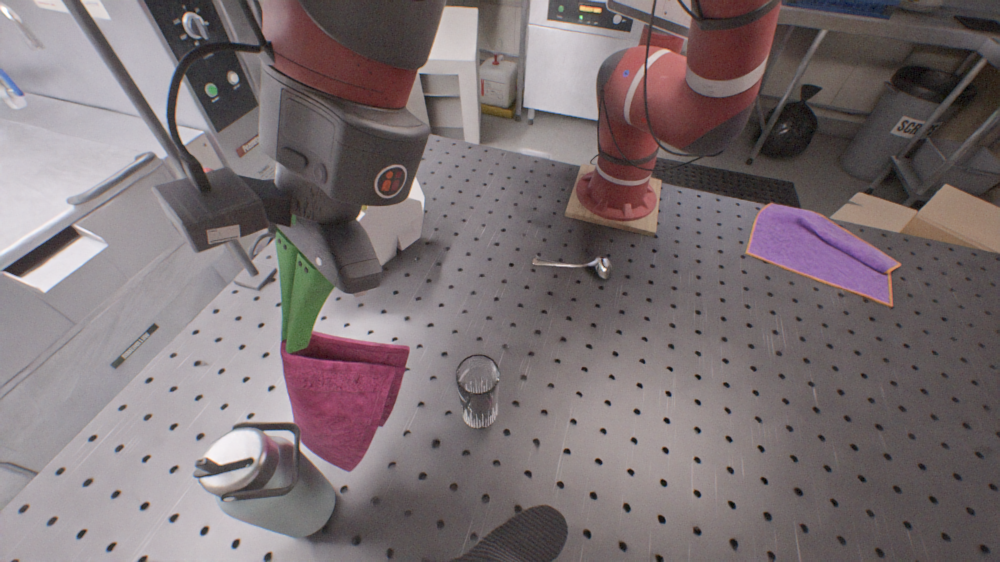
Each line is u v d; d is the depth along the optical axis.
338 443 0.449
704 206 1.081
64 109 1.140
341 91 0.220
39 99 1.168
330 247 0.271
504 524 0.582
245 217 0.239
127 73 0.540
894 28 2.033
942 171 2.079
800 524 0.609
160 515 0.574
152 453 0.626
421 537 0.571
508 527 0.579
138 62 0.998
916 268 0.965
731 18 0.479
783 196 2.542
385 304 0.827
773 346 0.804
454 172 1.129
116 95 1.105
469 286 0.868
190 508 0.581
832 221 1.065
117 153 0.994
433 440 0.657
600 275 0.884
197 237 0.225
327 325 0.789
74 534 0.555
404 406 0.692
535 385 0.727
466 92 2.168
